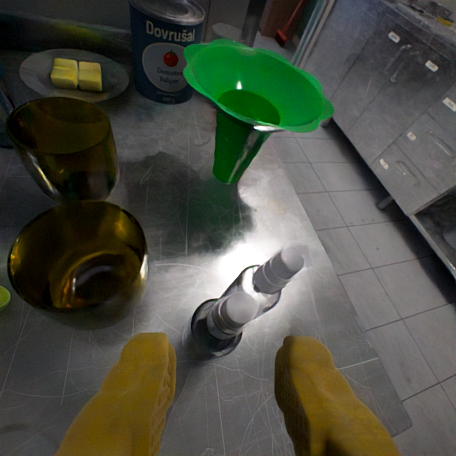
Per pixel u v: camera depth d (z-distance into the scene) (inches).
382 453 1.99
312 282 10.73
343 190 70.97
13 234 8.76
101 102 13.90
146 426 2.18
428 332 51.34
